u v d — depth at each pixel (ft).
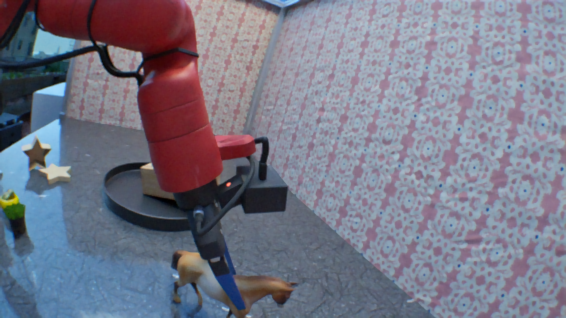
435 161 1.853
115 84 3.938
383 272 2.100
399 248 2.014
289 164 3.883
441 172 1.787
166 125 0.674
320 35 3.628
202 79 4.757
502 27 1.251
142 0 0.488
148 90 0.636
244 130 5.476
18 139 5.069
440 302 1.500
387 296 1.742
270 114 4.729
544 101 0.992
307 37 3.964
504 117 1.310
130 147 3.364
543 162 0.997
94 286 0.978
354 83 2.864
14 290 0.553
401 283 1.893
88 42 3.351
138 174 2.582
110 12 0.494
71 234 1.242
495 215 1.296
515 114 1.223
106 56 0.648
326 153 3.158
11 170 1.365
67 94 3.361
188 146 0.716
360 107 2.737
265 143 0.864
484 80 1.465
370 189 2.456
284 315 1.359
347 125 2.891
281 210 0.888
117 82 3.947
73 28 0.515
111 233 1.496
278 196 0.867
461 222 1.544
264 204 0.859
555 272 0.738
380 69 2.516
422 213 1.885
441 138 1.823
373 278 1.987
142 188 2.204
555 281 0.714
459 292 1.385
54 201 1.433
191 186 0.743
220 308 1.269
